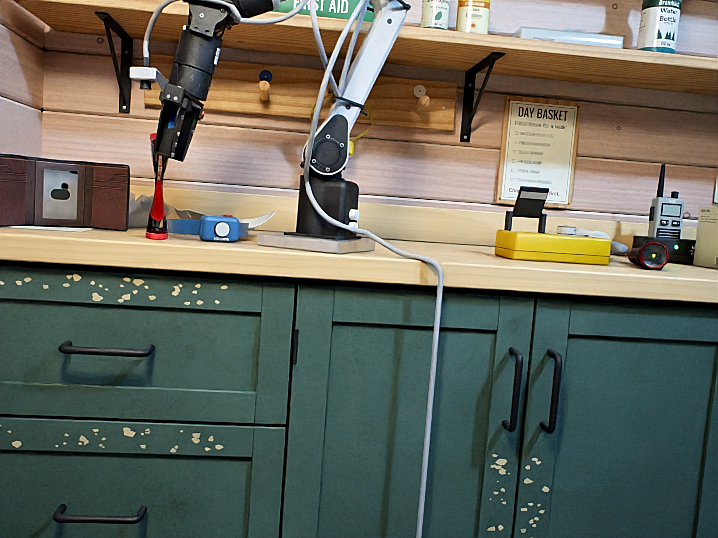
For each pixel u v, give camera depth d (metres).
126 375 0.947
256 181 1.424
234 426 0.965
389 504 1.007
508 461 1.013
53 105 1.366
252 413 0.965
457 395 1.002
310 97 1.397
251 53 1.397
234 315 0.955
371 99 1.411
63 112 1.374
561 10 1.457
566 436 1.027
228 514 0.983
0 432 0.930
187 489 0.973
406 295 0.972
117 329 0.940
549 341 1.001
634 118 1.498
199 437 0.960
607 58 1.239
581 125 1.487
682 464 1.052
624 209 1.516
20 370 0.931
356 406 0.987
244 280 0.945
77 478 0.954
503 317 0.990
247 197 1.407
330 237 0.977
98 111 1.377
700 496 1.055
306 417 0.974
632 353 1.025
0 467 0.941
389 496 1.006
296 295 0.976
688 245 1.355
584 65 1.305
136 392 0.944
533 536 1.030
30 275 0.914
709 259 1.285
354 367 0.981
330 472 0.993
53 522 0.957
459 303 0.981
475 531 1.026
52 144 1.374
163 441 0.955
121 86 1.332
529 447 1.015
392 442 0.998
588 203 1.506
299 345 0.962
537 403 1.009
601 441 1.034
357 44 1.271
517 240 1.094
